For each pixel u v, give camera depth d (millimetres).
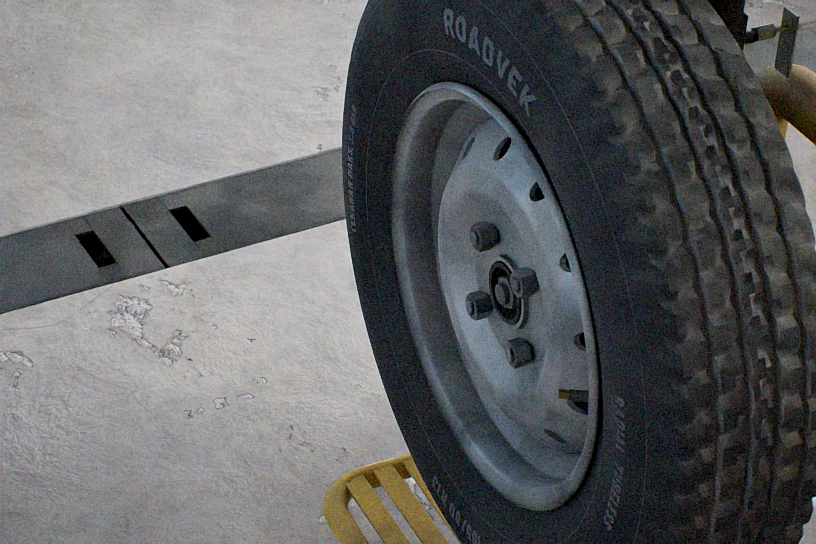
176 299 2855
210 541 2464
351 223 1895
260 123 3238
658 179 1436
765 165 1471
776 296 1456
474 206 1713
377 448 2613
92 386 2694
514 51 1520
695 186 1446
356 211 1881
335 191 3090
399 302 1872
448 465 1831
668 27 1499
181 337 2785
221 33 3467
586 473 1614
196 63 3383
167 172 3115
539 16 1502
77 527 2476
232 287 2882
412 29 1674
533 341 1689
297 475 2566
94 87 3309
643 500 1502
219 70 3367
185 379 2713
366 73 1782
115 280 2888
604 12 1504
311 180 3112
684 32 1497
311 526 2492
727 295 1445
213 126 3226
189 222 3092
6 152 3144
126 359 2743
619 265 1451
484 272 1746
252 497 2530
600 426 1573
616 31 1487
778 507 1530
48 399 2669
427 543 1938
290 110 3273
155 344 2771
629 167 1437
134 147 3168
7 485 2533
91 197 3053
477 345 1766
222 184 3095
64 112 3244
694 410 1448
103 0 3546
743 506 1510
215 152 3165
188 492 2534
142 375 2716
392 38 1715
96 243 3028
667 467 1475
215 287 2881
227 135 3206
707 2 1527
